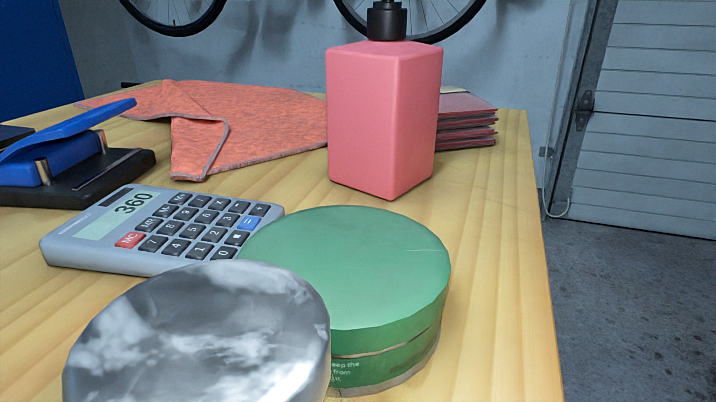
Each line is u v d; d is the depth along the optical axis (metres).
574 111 1.867
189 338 0.105
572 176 2.006
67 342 0.238
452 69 2.022
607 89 1.812
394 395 0.209
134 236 0.299
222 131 0.541
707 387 1.245
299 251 0.236
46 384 0.213
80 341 0.105
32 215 0.365
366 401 0.206
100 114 0.380
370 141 0.377
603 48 1.752
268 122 0.592
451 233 0.344
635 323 1.477
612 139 1.888
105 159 0.437
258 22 2.211
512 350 0.235
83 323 0.251
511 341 0.241
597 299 1.587
